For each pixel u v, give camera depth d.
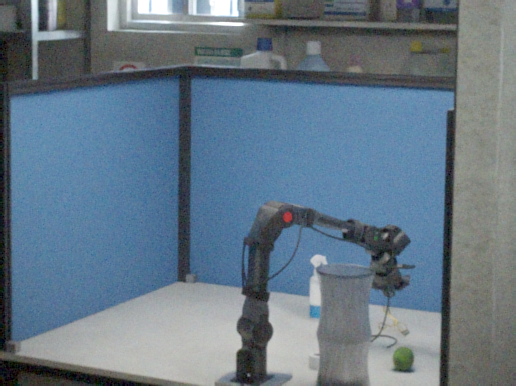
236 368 3.320
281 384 3.338
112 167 4.064
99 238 4.023
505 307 1.685
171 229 4.402
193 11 5.410
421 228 4.093
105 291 4.069
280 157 4.283
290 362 3.539
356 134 4.160
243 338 3.358
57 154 3.805
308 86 4.218
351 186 4.183
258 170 4.322
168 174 4.364
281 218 3.308
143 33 5.365
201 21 5.357
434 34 4.849
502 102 1.664
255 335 3.304
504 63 1.659
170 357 3.569
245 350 3.306
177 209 4.429
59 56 5.544
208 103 4.382
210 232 4.420
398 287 3.627
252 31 5.158
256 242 3.301
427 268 4.095
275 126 4.281
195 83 4.397
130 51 5.397
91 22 5.464
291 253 4.295
